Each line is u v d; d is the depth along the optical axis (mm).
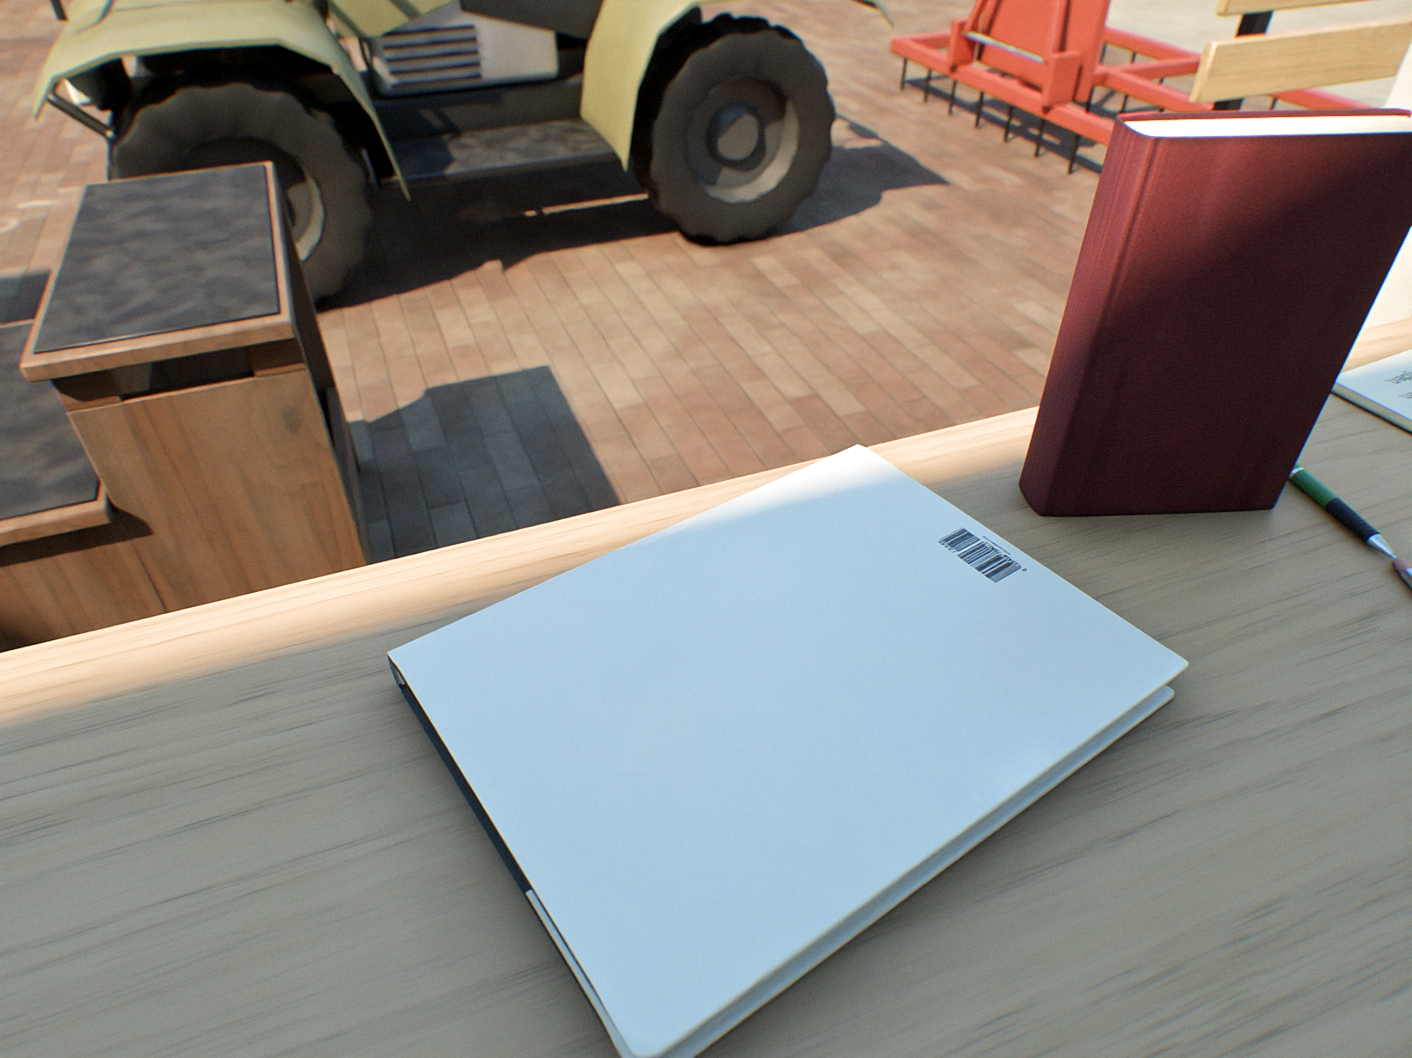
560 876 365
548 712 428
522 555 549
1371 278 479
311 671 481
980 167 3216
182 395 1118
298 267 1601
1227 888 385
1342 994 352
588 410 2048
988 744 411
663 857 371
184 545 1236
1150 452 543
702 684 439
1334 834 404
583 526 570
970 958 364
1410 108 1110
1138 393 517
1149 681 438
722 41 2353
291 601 521
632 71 2320
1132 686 436
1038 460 563
